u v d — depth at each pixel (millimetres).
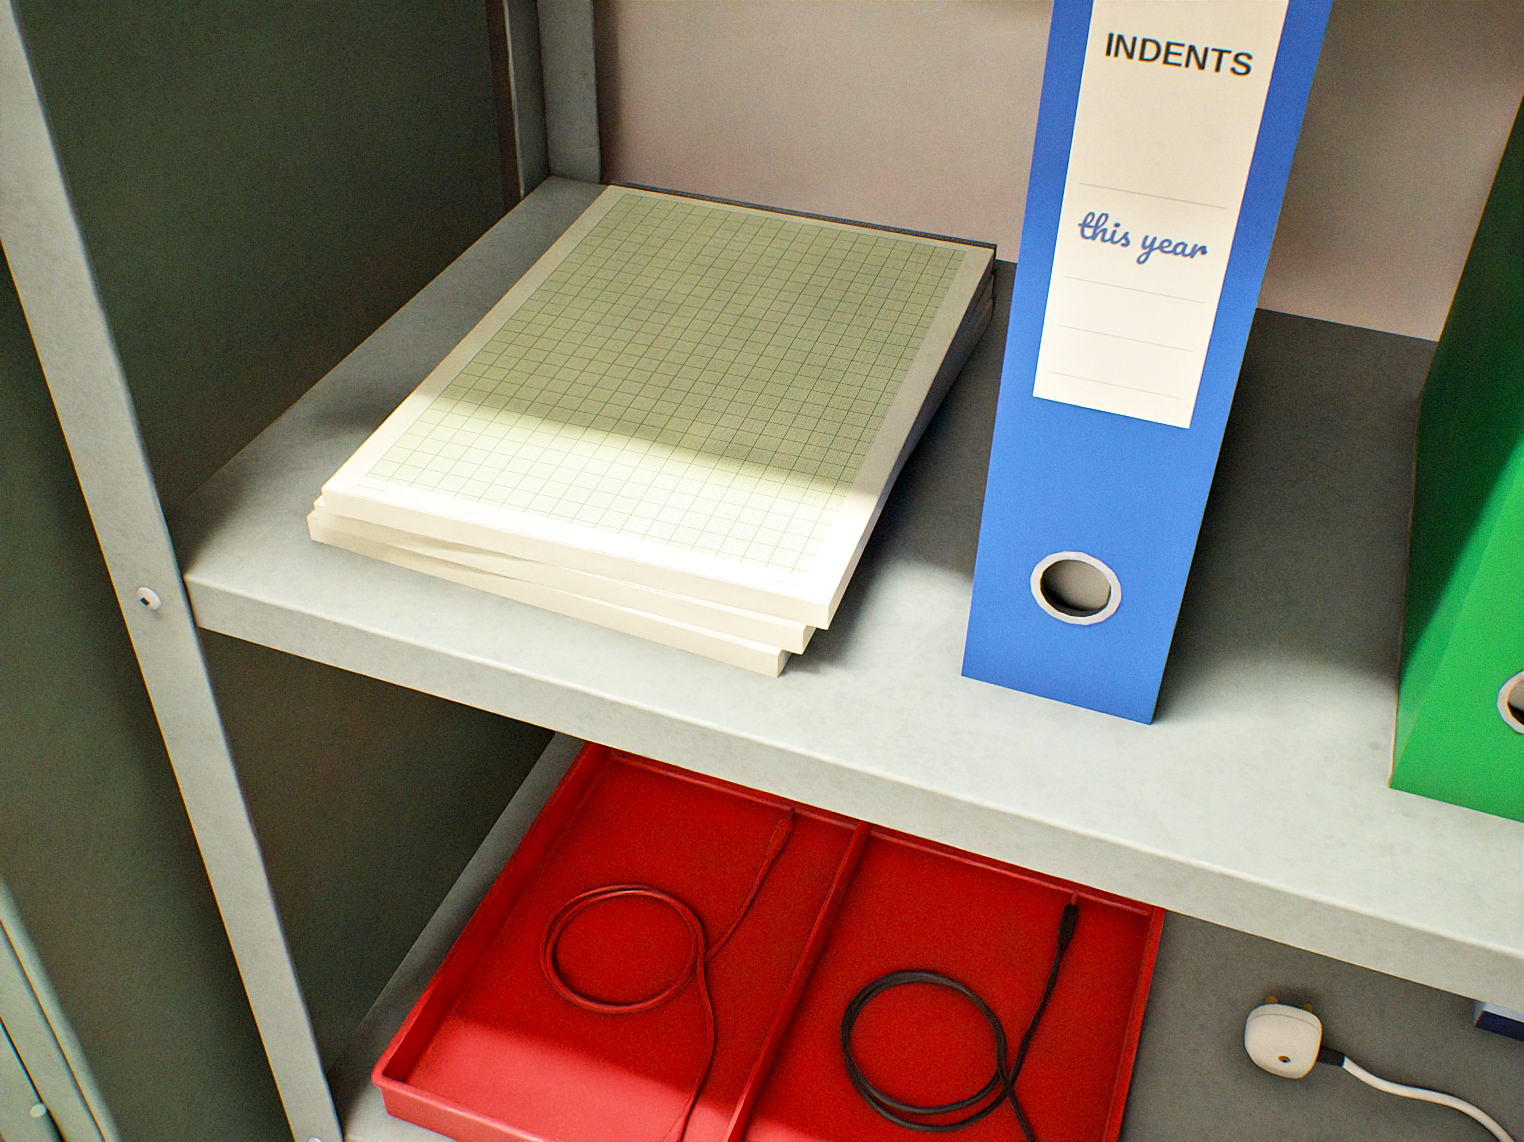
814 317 716
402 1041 889
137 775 729
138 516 600
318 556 630
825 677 580
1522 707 549
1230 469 690
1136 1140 891
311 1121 881
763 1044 894
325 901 935
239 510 653
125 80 614
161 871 766
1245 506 669
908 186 879
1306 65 407
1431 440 655
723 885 1025
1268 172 428
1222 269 449
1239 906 518
